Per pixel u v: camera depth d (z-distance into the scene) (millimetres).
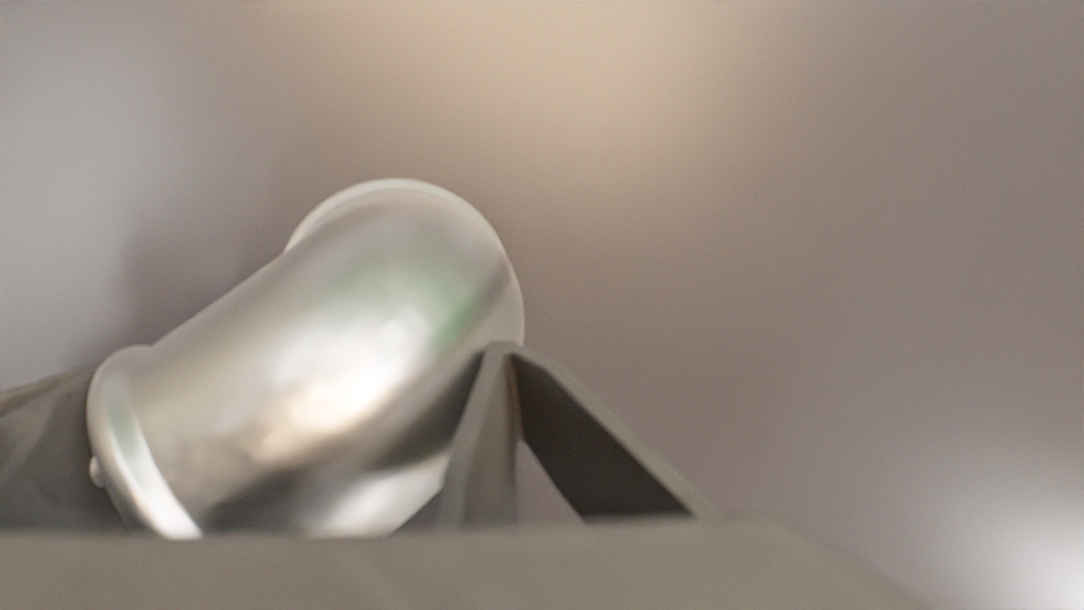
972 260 179
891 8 155
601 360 155
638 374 158
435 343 92
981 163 173
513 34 134
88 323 124
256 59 122
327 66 126
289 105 125
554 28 135
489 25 132
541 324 149
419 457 91
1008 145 174
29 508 79
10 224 116
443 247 102
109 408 81
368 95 129
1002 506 206
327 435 83
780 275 163
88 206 119
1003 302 186
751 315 163
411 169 134
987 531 207
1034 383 197
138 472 78
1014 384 195
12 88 111
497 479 79
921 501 194
